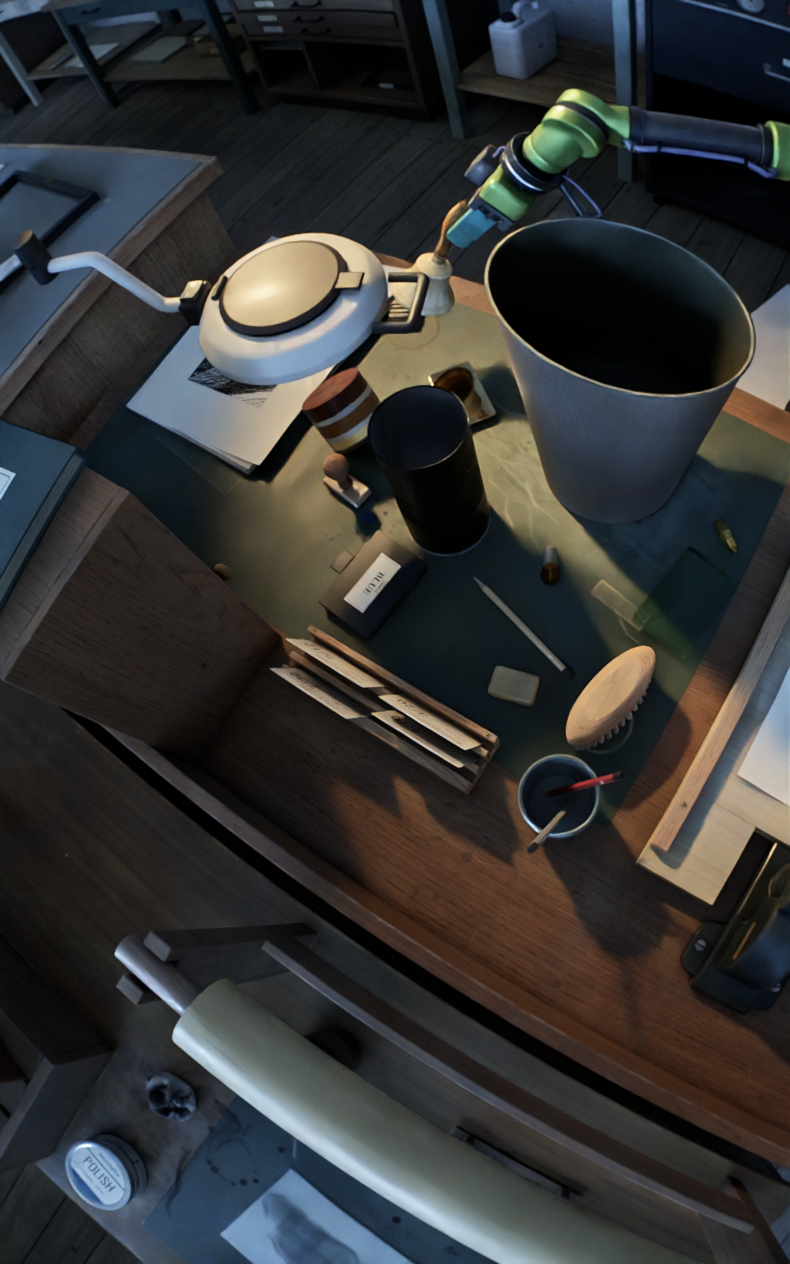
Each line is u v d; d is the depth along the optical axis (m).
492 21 2.142
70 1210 1.368
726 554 0.837
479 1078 0.585
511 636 0.854
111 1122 0.739
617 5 1.418
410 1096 0.704
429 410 0.782
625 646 0.826
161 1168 0.711
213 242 1.190
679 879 0.710
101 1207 0.659
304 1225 0.662
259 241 1.155
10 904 0.851
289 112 2.500
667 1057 0.679
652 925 0.728
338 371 1.020
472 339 0.997
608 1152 0.538
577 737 0.747
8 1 2.242
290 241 0.706
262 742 0.869
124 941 0.483
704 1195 0.515
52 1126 0.702
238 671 0.858
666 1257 0.351
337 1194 0.672
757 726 0.742
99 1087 0.756
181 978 0.474
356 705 0.838
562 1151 0.656
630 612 0.837
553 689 0.826
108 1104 0.747
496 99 2.301
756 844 0.732
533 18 1.795
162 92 2.823
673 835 0.711
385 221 2.143
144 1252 0.673
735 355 0.633
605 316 0.776
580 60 1.979
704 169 1.906
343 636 0.891
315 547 0.935
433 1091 0.702
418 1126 0.413
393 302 1.015
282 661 0.896
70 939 0.823
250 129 2.505
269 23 2.045
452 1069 0.575
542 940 0.745
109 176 1.104
